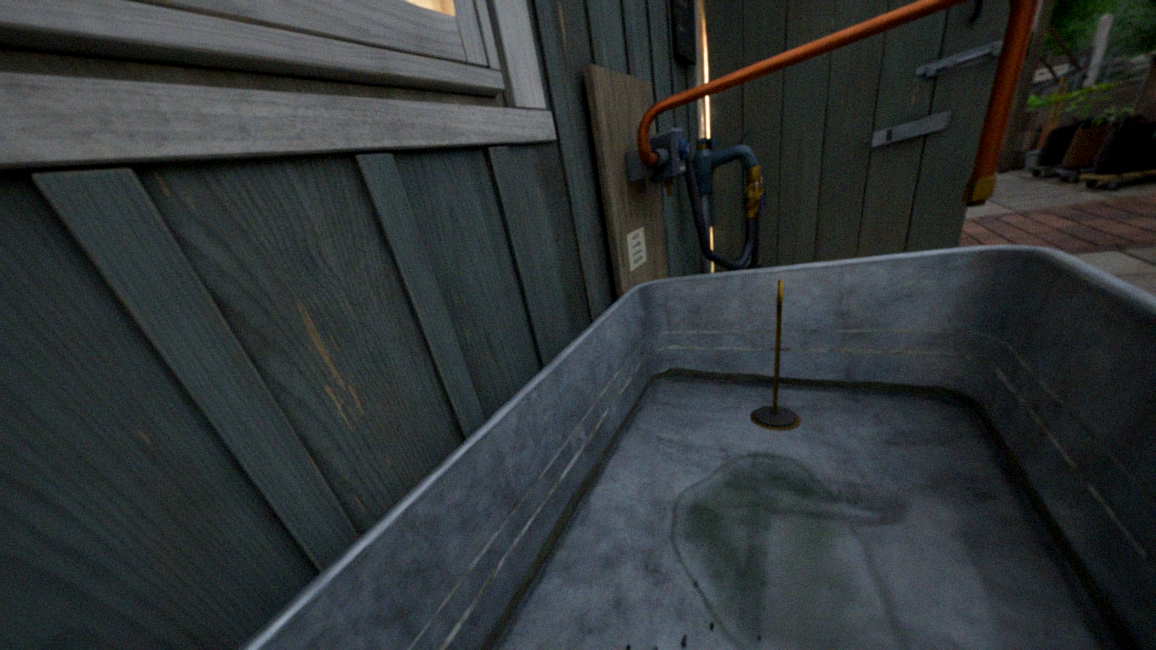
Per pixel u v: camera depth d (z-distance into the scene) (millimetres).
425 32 375
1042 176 3235
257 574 284
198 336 242
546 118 555
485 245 474
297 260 295
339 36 307
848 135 1207
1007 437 400
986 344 446
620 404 617
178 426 243
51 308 199
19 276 190
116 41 208
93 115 201
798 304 561
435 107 387
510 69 483
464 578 333
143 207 219
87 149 200
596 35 674
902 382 526
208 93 240
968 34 983
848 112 1183
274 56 269
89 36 200
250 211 268
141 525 231
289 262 291
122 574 225
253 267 272
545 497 438
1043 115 3412
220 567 265
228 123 249
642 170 750
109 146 207
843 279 517
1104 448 283
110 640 223
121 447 222
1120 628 255
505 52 474
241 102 254
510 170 494
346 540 332
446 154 415
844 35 511
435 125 388
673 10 1018
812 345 573
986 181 521
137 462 228
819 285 536
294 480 294
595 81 633
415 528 291
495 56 458
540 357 582
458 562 328
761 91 1288
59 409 203
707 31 1304
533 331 564
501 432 374
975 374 463
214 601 263
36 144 187
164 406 237
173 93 226
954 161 1096
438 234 411
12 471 191
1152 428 250
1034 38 3267
